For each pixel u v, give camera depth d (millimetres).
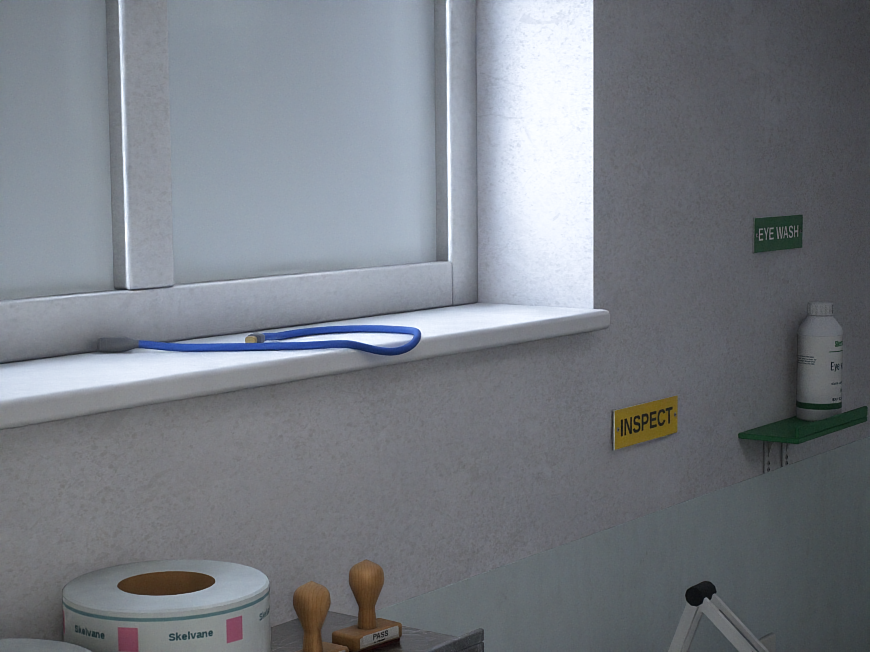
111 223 1607
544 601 1911
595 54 1943
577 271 1978
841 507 2594
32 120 1523
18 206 1516
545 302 2008
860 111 2578
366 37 1902
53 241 1551
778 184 2357
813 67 2431
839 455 2577
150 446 1403
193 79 1685
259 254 1777
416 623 1715
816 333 2364
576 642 1973
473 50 2029
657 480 2117
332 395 1591
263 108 1771
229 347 1551
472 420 1781
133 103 1589
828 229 2504
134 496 1391
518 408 1851
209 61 1702
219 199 1724
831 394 2372
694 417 2189
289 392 1541
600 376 1990
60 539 1329
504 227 2035
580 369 1953
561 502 1934
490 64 2026
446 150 2009
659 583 2131
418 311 1951
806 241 2443
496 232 2042
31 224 1529
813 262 2467
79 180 1572
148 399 1364
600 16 1947
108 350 1547
